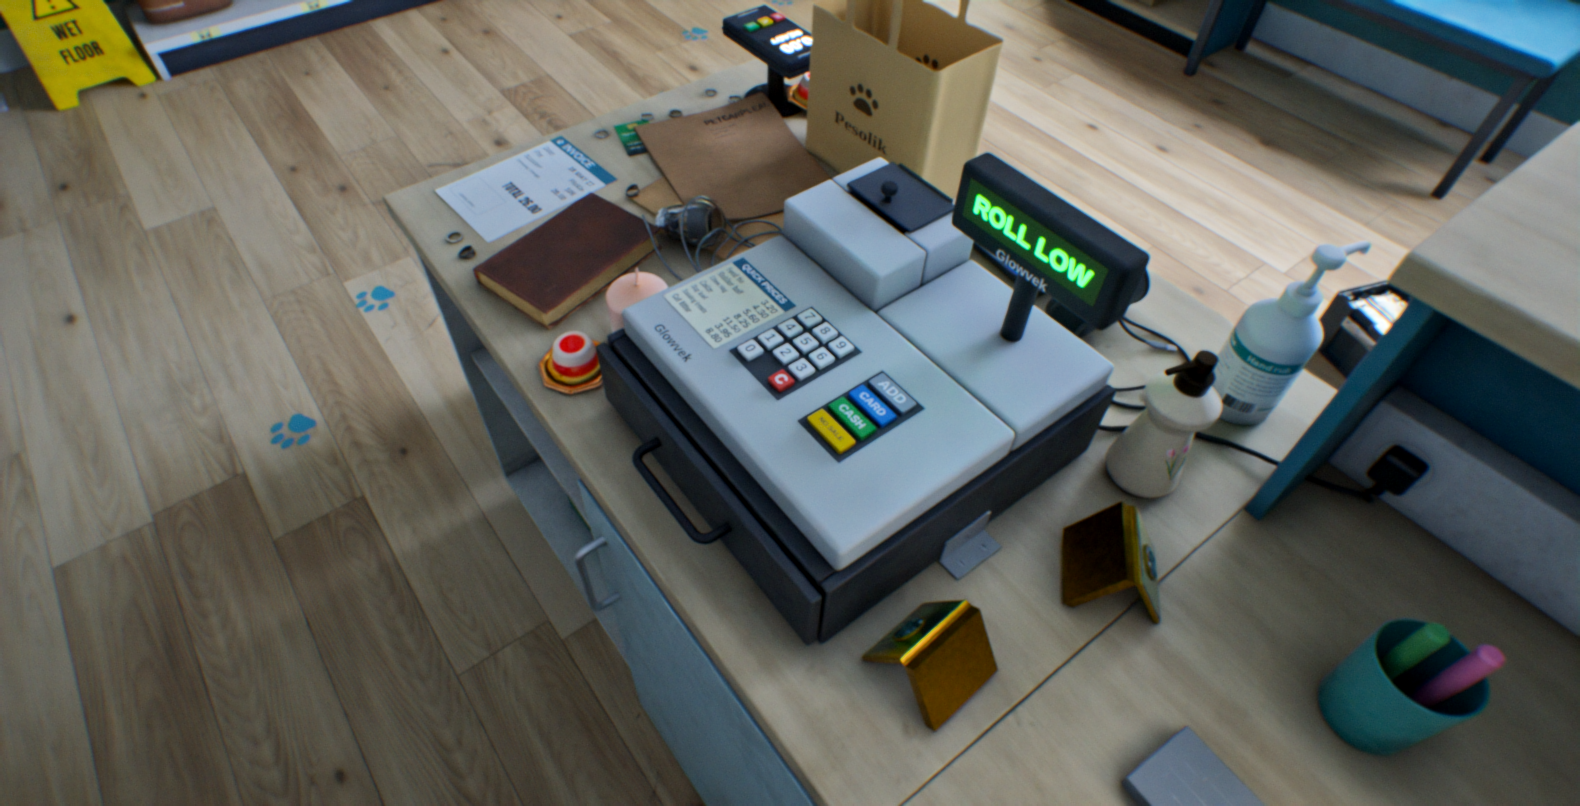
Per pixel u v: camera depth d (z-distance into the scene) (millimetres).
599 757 1425
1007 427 740
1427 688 652
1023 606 776
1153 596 753
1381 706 648
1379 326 1905
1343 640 756
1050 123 2684
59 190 2433
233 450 1836
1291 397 941
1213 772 666
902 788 674
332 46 2980
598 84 2823
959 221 774
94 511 1734
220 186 2449
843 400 749
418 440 1856
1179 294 1048
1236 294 2173
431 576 1642
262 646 1549
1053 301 972
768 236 1111
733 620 766
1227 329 1009
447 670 1521
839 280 863
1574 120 2454
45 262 2231
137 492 1765
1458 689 631
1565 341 553
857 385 769
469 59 2926
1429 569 803
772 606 775
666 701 1125
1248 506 837
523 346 985
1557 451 736
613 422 913
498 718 1467
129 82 2817
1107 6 3108
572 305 1021
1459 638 758
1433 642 612
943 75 984
